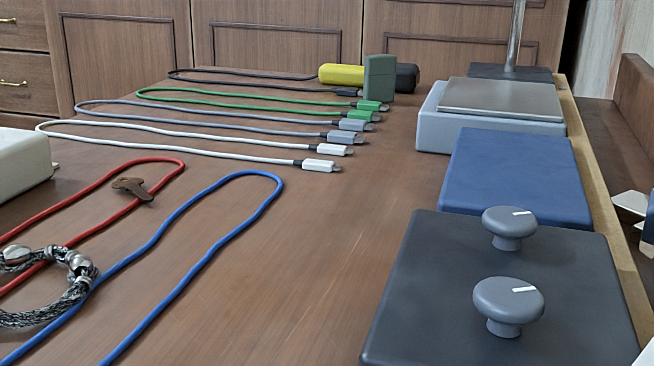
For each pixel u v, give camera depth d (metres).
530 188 0.386
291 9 1.622
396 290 0.253
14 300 0.328
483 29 1.504
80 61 1.868
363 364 0.215
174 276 0.355
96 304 0.326
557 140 0.480
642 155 0.572
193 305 0.327
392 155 0.558
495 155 0.443
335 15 1.595
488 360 0.213
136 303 0.328
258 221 0.424
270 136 0.603
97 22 1.801
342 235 0.407
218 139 0.586
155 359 0.286
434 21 1.530
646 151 0.572
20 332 0.303
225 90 0.774
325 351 0.294
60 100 1.942
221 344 0.297
